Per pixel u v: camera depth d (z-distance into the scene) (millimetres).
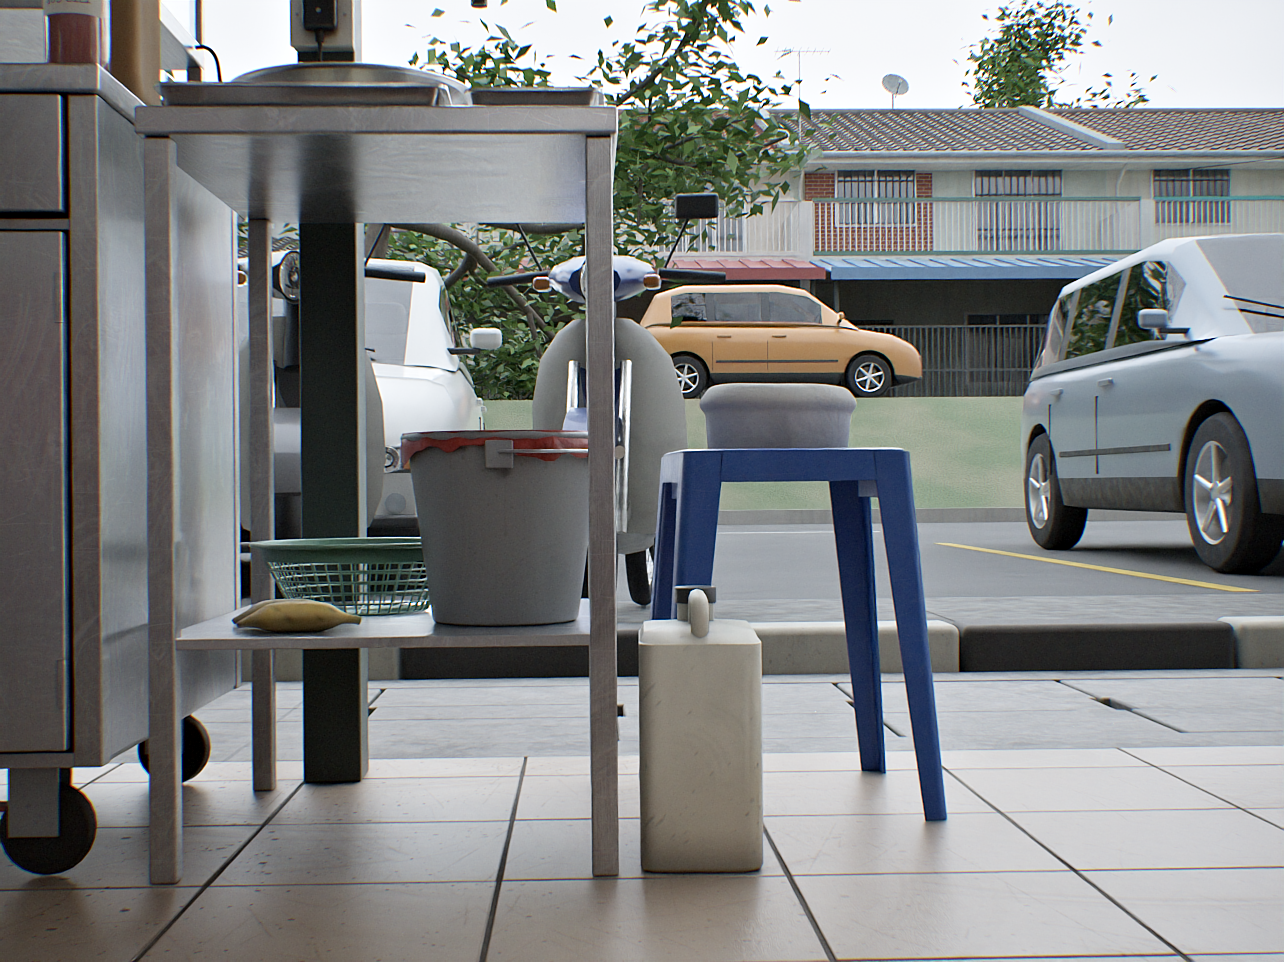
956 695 3083
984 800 2061
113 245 1694
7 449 1616
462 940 1439
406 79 1912
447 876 1680
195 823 1957
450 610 1785
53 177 1619
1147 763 2322
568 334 4368
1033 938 1429
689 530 1933
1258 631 3472
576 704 2997
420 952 1404
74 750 1634
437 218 2171
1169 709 2856
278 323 4202
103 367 1648
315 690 2216
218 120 1646
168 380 1654
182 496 1974
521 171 1854
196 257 2057
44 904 1580
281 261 4086
